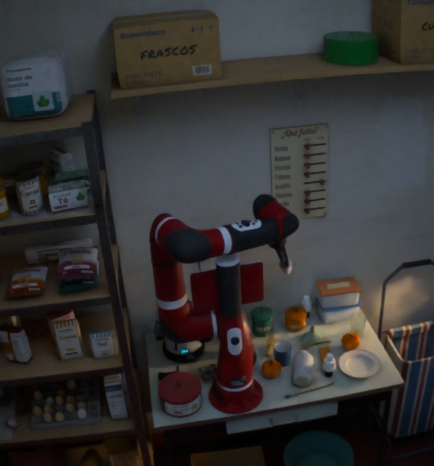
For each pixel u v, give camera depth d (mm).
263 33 2174
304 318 2595
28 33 2035
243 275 2069
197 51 1900
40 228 1958
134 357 2729
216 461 2810
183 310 2105
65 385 2647
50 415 2442
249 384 2211
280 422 2228
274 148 2374
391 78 2330
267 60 2160
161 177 2367
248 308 2715
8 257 2397
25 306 2084
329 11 2172
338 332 2582
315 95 2314
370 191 2546
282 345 2436
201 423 2187
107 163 2305
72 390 2610
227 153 2366
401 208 2610
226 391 2202
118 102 2205
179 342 2156
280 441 3020
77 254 2173
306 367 2292
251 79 1960
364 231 2631
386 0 2026
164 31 1857
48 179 2252
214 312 2145
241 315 2094
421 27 1977
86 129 1834
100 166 2297
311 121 2361
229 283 2006
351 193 2535
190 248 1818
